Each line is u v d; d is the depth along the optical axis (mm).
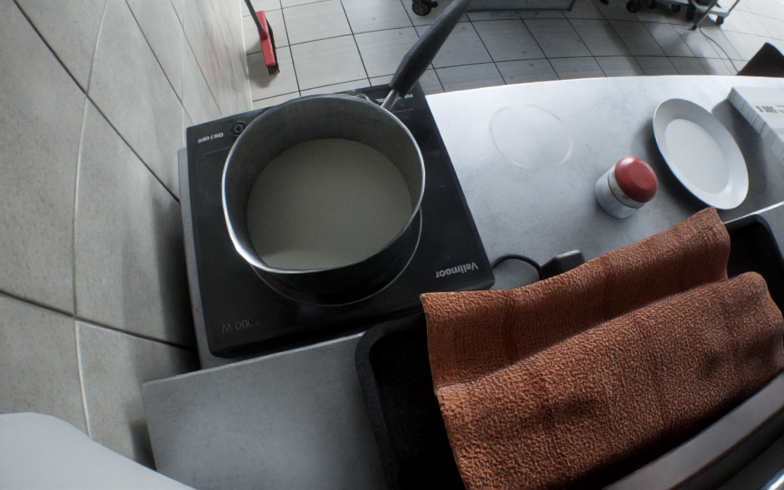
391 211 363
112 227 302
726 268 307
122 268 307
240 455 244
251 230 350
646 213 470
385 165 378
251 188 361
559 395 220
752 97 519
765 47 1472
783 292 292
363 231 356
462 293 259
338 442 251
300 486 240
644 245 280
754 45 2089
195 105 661
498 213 455
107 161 310
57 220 223
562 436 216
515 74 1690
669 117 519
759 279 258
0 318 153
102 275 271
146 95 425
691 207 480
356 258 348
